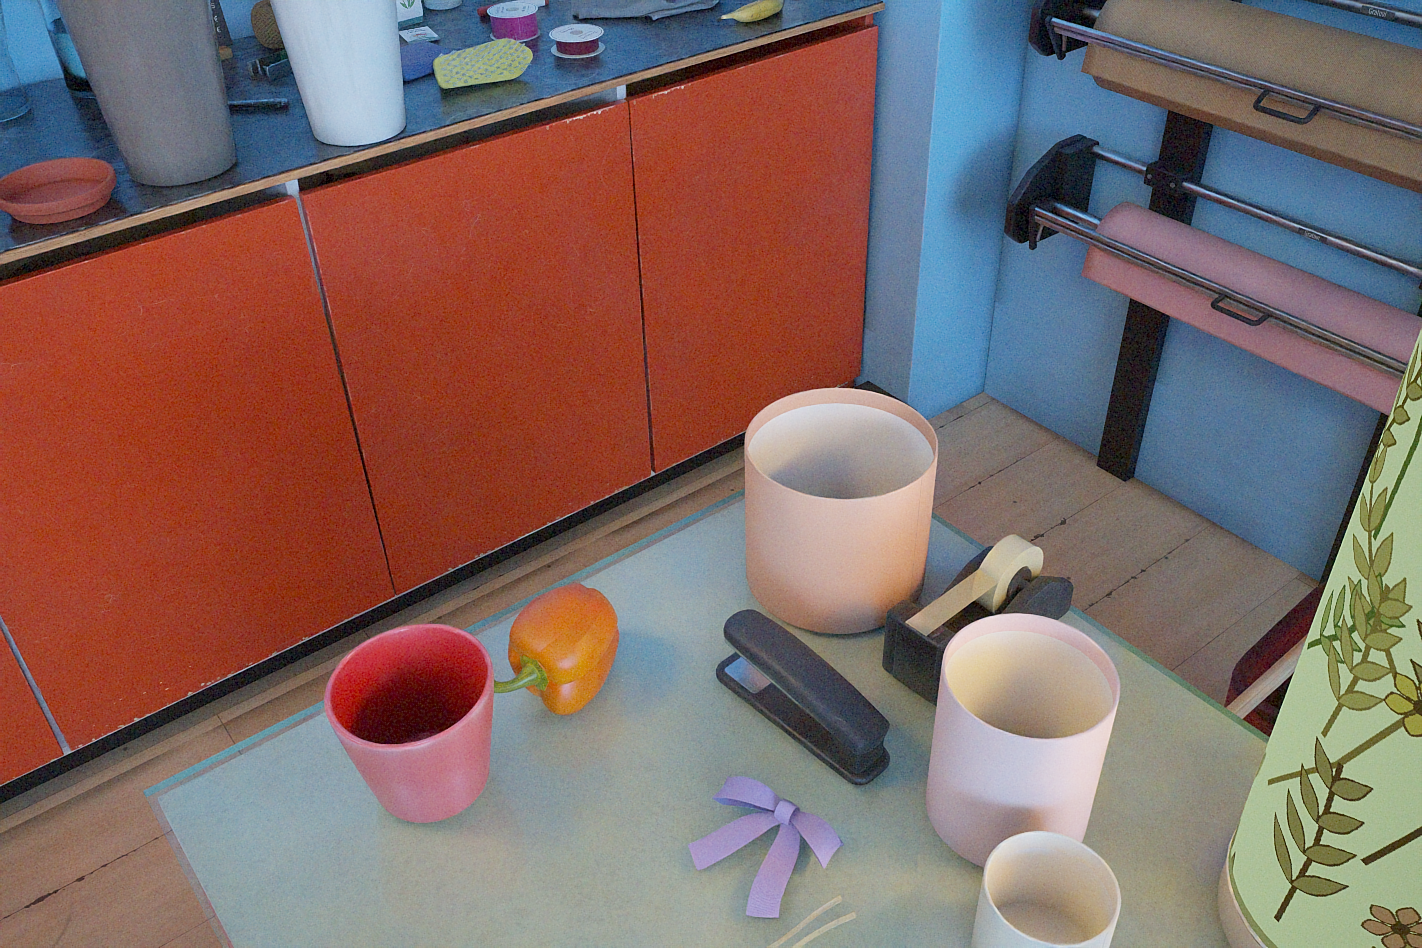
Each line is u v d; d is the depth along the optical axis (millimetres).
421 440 2111
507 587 2377
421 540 2215
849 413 1006
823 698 840
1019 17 2333
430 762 774
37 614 1826
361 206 1839
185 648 2014
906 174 2431
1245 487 2386
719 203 2276
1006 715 847
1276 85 1769
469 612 2324
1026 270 2617
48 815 1976
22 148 1825
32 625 1829
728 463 2674
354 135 1789
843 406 1003
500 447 2227
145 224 2247
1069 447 2691
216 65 1672
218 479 1906
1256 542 2417
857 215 2525
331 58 1710
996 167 2504
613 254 2179
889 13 2301
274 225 1770
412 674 855
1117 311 2467
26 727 1903
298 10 1669
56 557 1802
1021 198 2275
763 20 2214
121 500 1823
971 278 2630
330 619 2172
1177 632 2239
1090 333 2545
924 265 2509
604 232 2143
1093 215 2255
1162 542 2435
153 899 1849
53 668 1884
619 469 2444
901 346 2647
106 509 1815
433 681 861
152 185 1704
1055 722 831
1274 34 1811
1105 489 2572
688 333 2385
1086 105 2335
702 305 2373
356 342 1942
